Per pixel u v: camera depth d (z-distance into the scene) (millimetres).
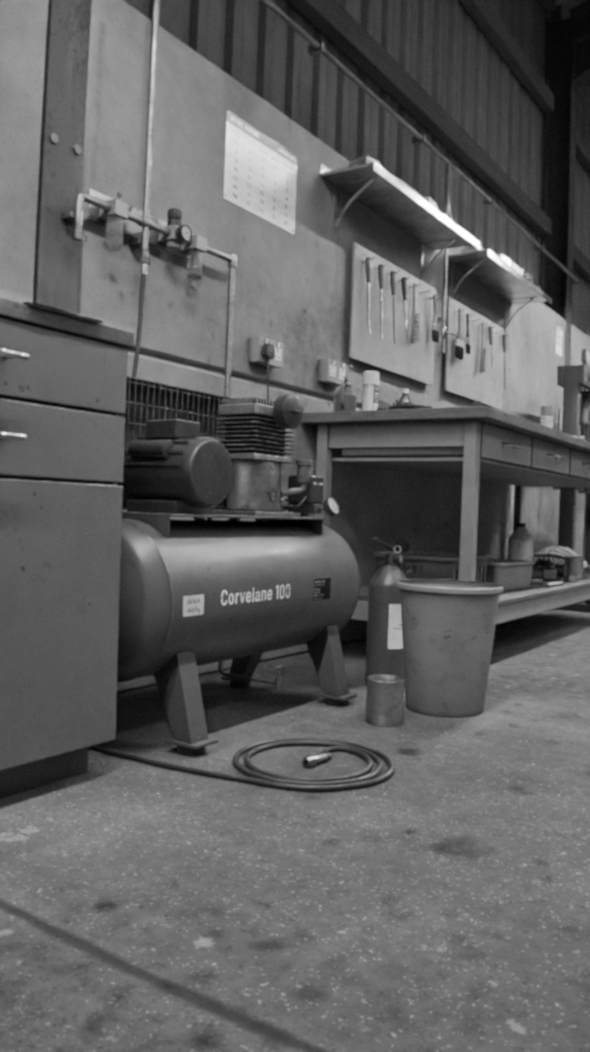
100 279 2323
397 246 3798
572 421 5115
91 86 2262
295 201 3101
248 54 3160
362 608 3088
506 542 5133
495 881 1265
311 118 3576
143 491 2025
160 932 1077
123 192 2380
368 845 1393
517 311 4948
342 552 2464
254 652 2222
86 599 1625
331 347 3354
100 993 931
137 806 1536
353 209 3459
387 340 3671
